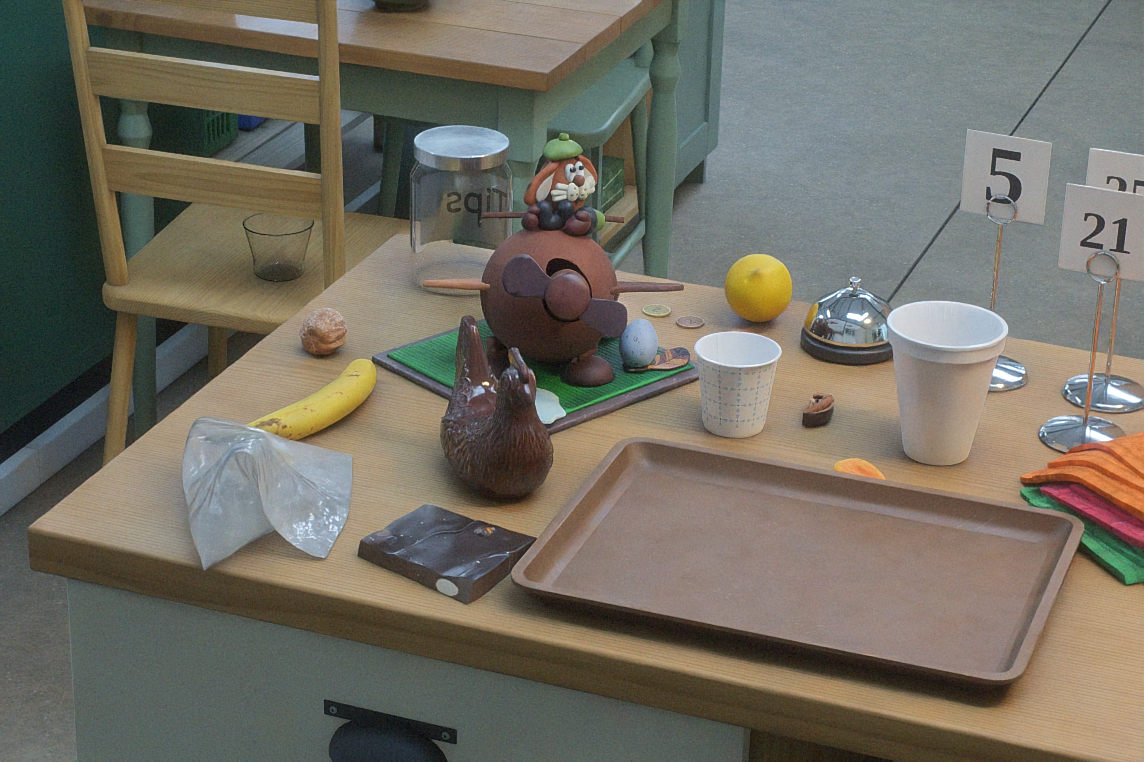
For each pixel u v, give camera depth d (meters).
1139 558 1.969
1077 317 4.792
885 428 2.187
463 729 1.943
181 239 3.777
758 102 5.820
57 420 4.205
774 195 5.307
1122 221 2.099
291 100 3.388
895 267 4.983
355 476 2.083
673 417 2.195
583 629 1.879
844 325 2.291
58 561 1.993
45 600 3.773
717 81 5.255
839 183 5.379
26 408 4.070
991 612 1.908
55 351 4.126
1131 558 1.974
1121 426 2.203
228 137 5.035
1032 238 5.135
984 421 2.204
